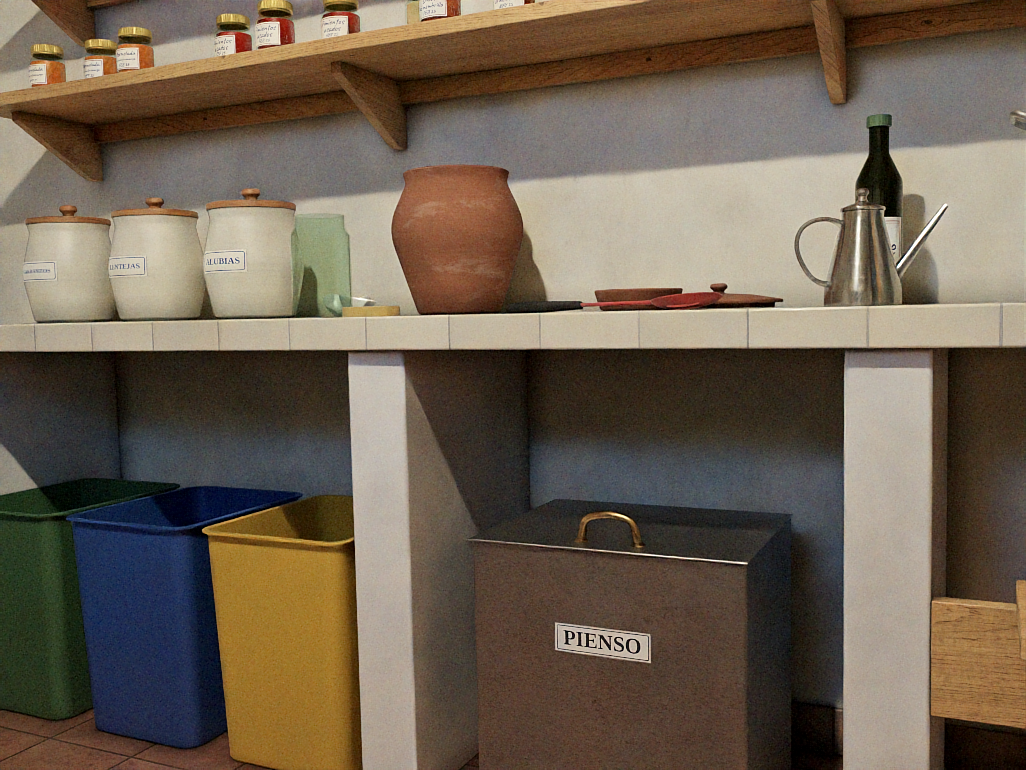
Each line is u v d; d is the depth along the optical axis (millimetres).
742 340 1244
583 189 1807
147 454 2319
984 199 1529
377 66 1800
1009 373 1533
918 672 1204
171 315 1940
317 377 2094
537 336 1364
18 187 2434
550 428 1873
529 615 1439
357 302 1892
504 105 1862
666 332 1286
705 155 1708
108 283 2075
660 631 1355
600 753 1407
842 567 1663
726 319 1251
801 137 1638
